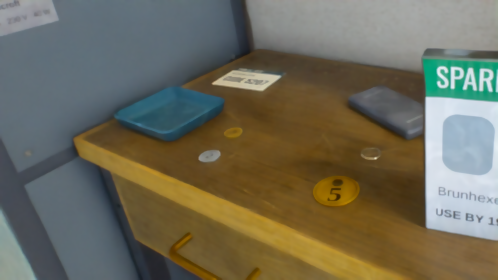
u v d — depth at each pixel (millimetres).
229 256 527
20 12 554
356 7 752
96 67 647
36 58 578
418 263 367
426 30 698
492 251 372
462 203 377
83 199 663
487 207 369
